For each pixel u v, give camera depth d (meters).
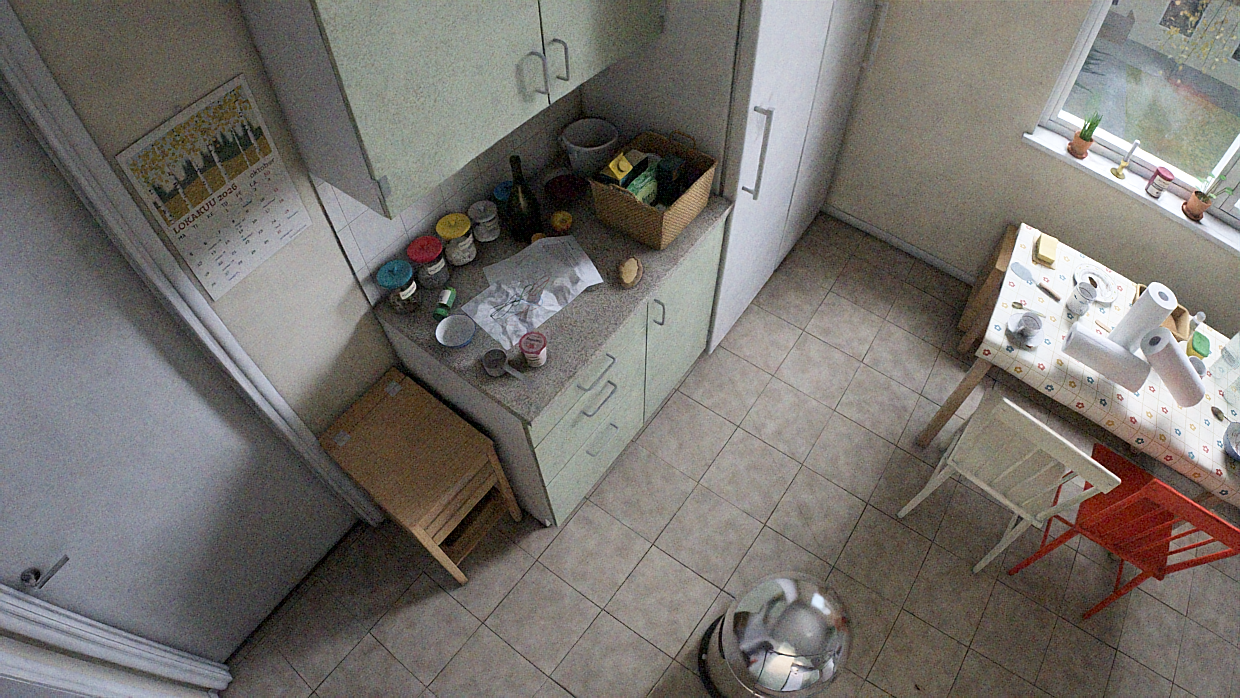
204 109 1.010
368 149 1.034
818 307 2.808
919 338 2.684
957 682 1.791
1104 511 1.531
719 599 2.038
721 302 2.353
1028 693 1.733
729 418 2.472
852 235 3.092
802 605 1.390
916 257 2.995
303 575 2.072
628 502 2.271
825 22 1.823
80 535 1.194
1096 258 2.304
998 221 2.544
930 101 2.392
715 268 2.149
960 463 1.823
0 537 1.001
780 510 2.228
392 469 1.680
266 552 1.842
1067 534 1.727
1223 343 1.709
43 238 0.889
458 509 1.782
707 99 1.703
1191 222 1.868
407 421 1.774
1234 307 1.943
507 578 2.102
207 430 1.438
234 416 1.501
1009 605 1.933
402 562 2.137
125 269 1.068
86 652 1.236
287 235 1.329
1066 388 1.647
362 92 0.960
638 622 2.001
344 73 0.910
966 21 2.052
